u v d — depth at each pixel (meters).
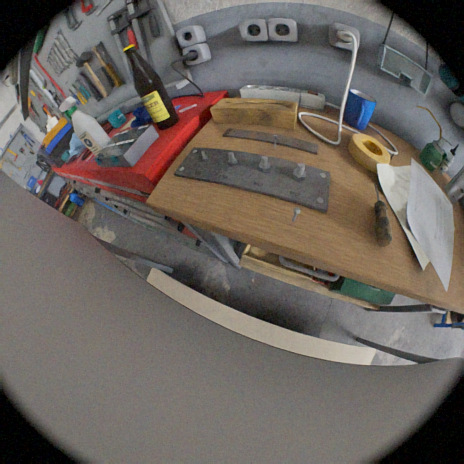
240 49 0.246
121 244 1.389
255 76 0.327
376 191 0.177
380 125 0.251
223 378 0.093
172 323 0.172
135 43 0.197
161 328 0.143
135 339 0.097
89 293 0.115
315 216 0.195
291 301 0.917
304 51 0.187
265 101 0.270
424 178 0.159
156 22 0.130
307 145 0.243
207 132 0.322
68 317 0.062
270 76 0.309
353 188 0.197
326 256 0.171
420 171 0.168
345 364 0.160
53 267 0.097
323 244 0.178
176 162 0.297
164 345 0.112
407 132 0.190
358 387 0.077
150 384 0.056
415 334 0.448
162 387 0.058
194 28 0.168
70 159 0.543
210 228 0.243
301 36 0.145
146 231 1.375
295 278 0.828
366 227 0.170
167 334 0.136
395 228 0.155
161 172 0.318
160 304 0.220
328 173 0.207
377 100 0.192
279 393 0.082
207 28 0.184
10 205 0.077
